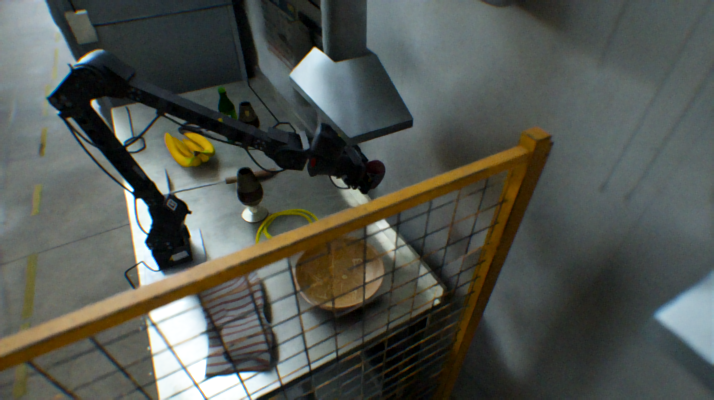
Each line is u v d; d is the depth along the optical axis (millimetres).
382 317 982
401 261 1116
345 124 748
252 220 1225
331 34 743
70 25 1612
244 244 1161
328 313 990
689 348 223
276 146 866
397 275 1079
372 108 766
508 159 522
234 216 1249
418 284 1057
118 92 758
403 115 788
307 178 1395
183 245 1056
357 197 1292
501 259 711
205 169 1431
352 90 758
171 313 988
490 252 691
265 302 1013
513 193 592
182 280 373
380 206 452
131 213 1257
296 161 878
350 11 711
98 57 729
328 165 903
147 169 1429
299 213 1247
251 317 926
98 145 837
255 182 1151
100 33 1732
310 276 1037
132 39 1805
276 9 1585
